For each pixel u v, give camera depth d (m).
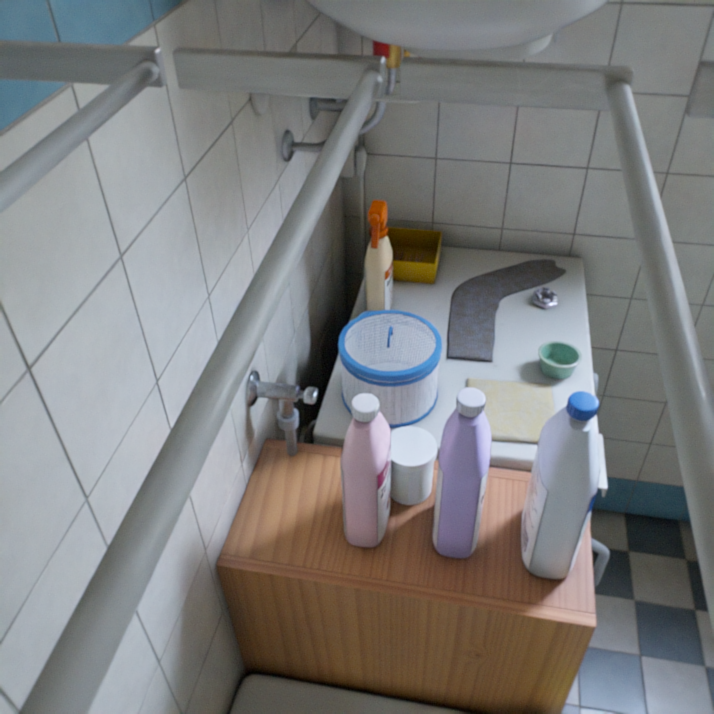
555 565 0.897
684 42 1.204
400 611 0.936
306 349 1.337
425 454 0.967
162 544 0.104
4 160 0.452
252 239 0.954
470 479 0.836
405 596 0.909
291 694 1.101
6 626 0.508
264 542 0.974
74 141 0.215
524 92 0.243
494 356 1.263
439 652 0.989
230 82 0.261
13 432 0.491
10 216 0.464
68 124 0.216
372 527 0.931
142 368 0.674
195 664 0.916
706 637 1.738
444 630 0.947
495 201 1.464
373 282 1.295
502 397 1.176
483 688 1.034
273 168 1.011
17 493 0.503
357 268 1.640
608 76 0.235
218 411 0.123
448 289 1.422
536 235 1.497
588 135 1.338
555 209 1.449
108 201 0.582
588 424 0.792
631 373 1.688
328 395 1.195
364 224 1.560
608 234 1.464
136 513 0.104
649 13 1.186
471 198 1.469
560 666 0.950
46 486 0.538
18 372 0.490
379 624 0.969
